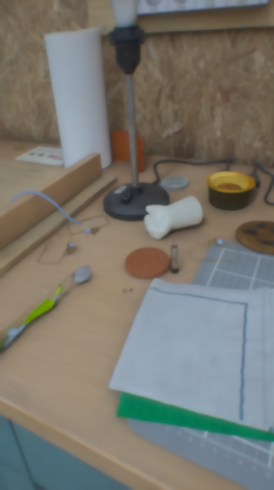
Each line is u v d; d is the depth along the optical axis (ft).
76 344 1.204
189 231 1.777
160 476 0.843
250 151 2.460
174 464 0.863
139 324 1.200
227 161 2.417
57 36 2.126
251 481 0.812
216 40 2.243
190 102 2.499
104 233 1.815
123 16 1.565
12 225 1.698
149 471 0.854
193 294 1.320
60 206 2.019
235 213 1.902
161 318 1.228
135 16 1.587
